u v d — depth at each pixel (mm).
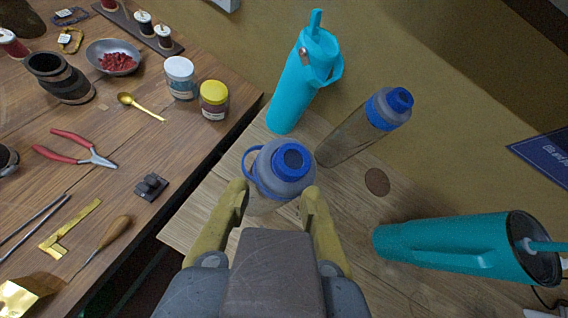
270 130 480
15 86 387
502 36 269
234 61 546
